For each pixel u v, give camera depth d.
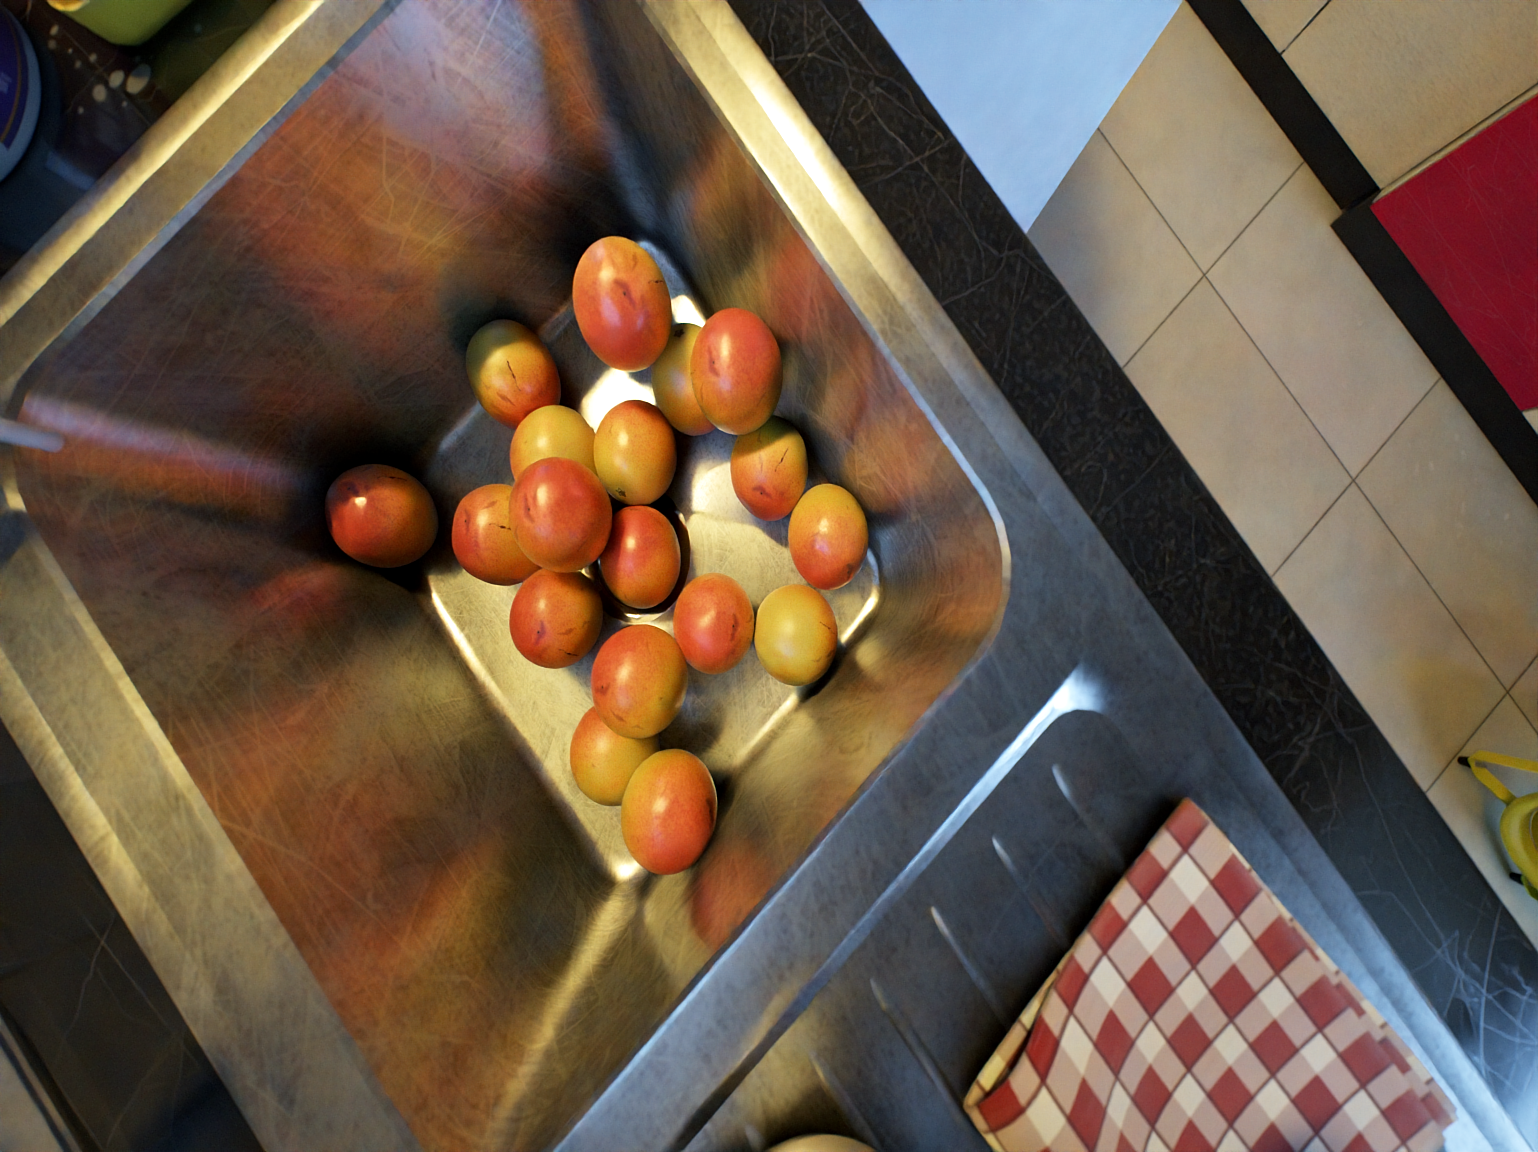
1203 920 0.206
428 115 0.263
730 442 0.422
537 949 0.311
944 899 0.216
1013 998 0.215
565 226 0.371
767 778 0.333
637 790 0.312
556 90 0.302
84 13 0.206
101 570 0.229
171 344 0.247
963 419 0.218
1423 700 1.075
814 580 0.365
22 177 0.223
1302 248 1.115
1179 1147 0.203
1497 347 0.975
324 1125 0.205
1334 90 0.992
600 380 0.423
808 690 0.408
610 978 0.296
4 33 0.214
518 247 0.354
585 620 0.358
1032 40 0.448
